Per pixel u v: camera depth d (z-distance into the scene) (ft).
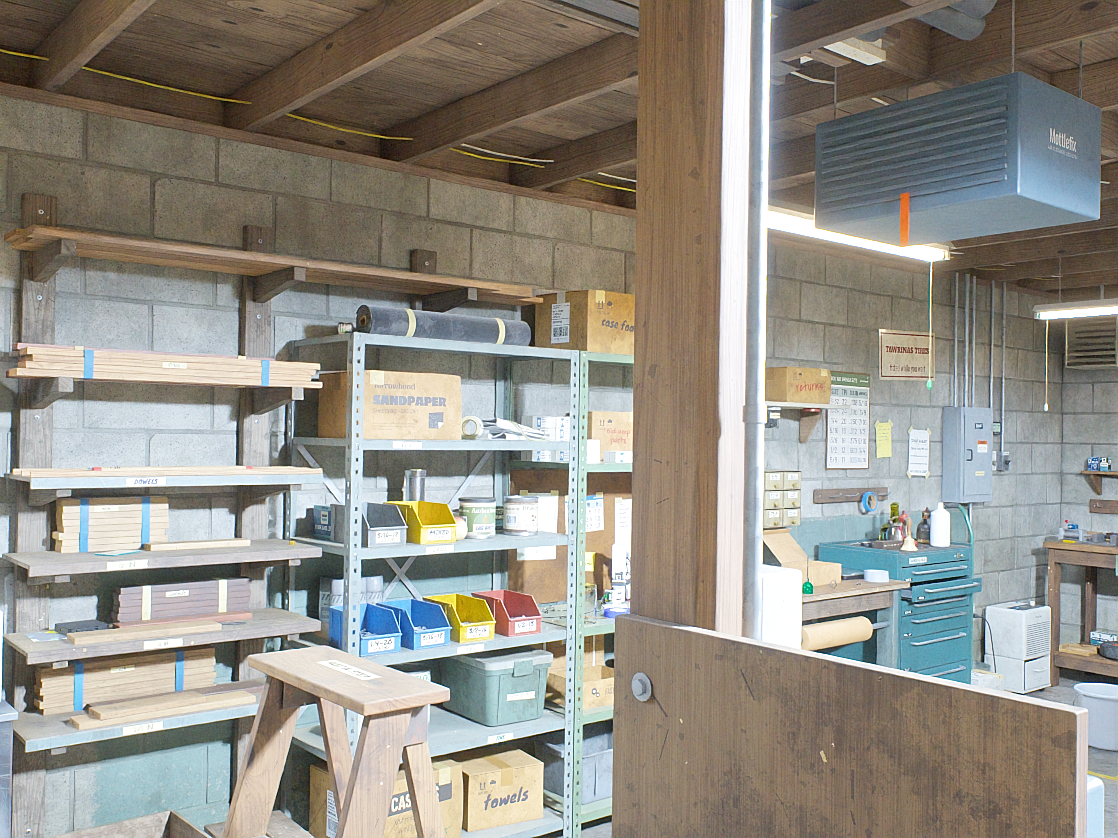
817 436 17.971
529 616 12.435
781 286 17.349
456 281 11.858
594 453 13.063
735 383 3.180
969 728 2.353
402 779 11.227
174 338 11.061
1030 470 22.662
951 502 20.667
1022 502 22.445
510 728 12.046
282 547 10.776
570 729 12.508
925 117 8.924
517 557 13.843
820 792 2.659
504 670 12.049
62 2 9.289
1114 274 21.724
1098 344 22.414
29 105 10.171
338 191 12.254
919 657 16.909
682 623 3.121
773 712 2.778
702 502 3.091
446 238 13.202
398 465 12.775
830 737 2.638
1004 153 8.378
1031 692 21.056
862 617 15.754
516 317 13.900
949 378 20.604
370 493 12.534
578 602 12.579
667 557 3.174
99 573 10.596
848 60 6.937
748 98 3.212
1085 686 17.914
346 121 12.734
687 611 3.106
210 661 10.930
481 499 11.919
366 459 12.499
